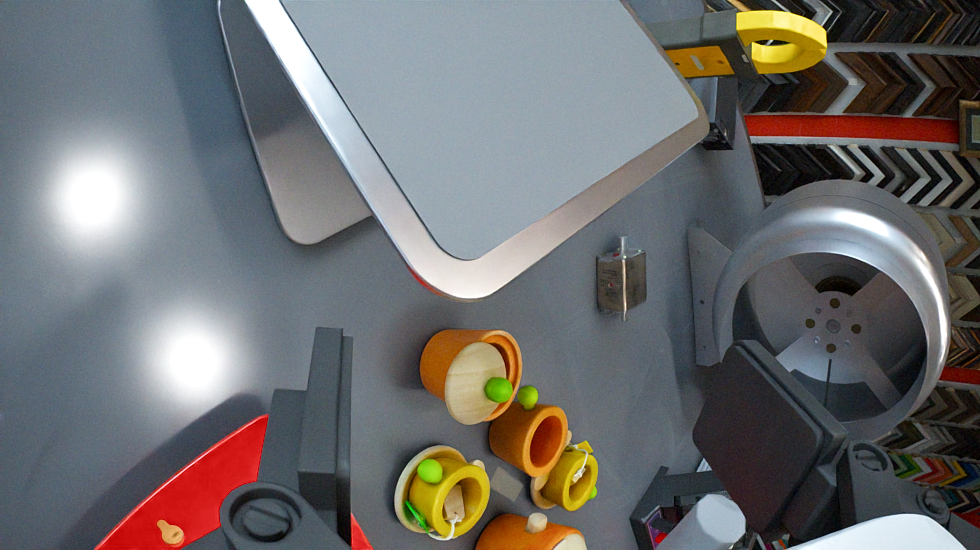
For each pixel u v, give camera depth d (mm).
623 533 615
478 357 311
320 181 281
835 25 1413
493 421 404
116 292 208
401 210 165
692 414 737
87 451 195
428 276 162
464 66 203
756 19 398
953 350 1676
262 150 254
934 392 1821
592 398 516
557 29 250
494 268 177
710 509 59
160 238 223
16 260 168
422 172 173
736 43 420
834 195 499
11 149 161
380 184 164
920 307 408
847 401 610
